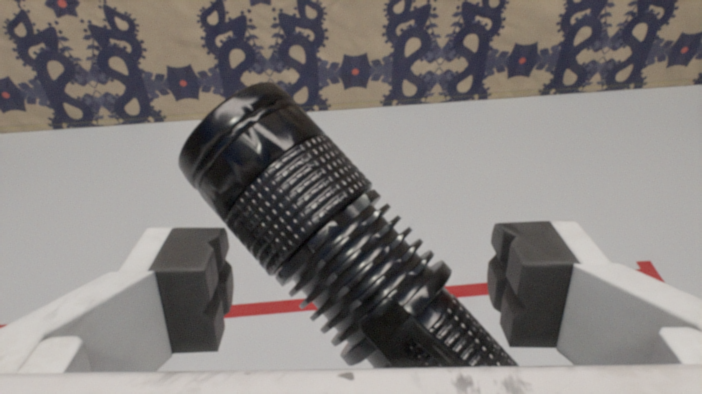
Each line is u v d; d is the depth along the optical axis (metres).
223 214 0.095
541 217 0.538
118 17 0.585
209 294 0.089
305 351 0.432
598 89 0.706
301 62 0.641
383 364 0.091
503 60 0.664
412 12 0.611
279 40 0.620
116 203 0.569
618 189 0.565
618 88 0.708
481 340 0.091
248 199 0.090
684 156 0.603
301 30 0.614
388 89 0.678
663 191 0.561
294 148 0.092
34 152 0.640
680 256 0.495
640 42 0.664
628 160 0.601
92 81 0.634
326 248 0.090
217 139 0.091
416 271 0.091
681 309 0.073
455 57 0.655
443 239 0.519
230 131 0.091
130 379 0.054
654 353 0.069
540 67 0.675
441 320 0.089
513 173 0.589
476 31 0.634
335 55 0.639
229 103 0.092
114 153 0.634
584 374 0.053
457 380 0.052
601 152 0.612
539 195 0.562
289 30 0.613
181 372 0.055
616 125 0.651
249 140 0.090
